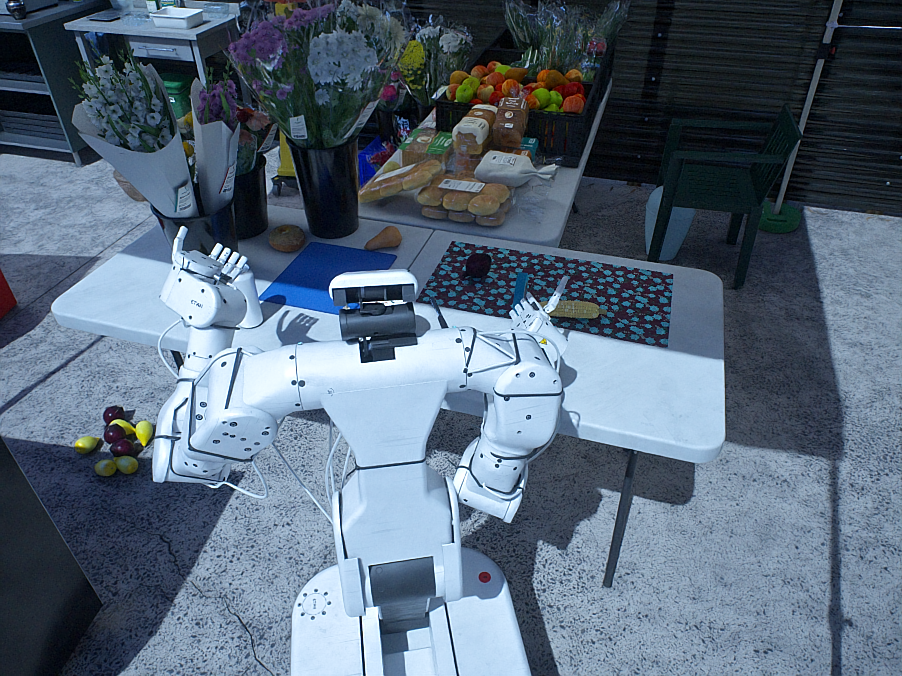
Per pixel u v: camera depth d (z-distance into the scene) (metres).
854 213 3.855
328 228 2.139
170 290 1.228
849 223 3.761
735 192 3.138
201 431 0.980
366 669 1.437
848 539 2.126
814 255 3.491
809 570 2.040
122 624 1.913
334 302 0.943
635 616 1.926
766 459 2.391
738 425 2.524
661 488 2.290
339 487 2.300
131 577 2.032
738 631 1.889
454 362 1.000
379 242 2.090
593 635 1.882
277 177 4.044
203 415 1.051
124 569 2.053
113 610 1.948
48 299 3.204
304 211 2.165
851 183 3.822
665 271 2.006
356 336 0.980
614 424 1.505
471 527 2.169
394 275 0.938
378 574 1.198
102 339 2.957
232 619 1.924
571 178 2.521
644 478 2.325
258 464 2.383
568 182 2.494
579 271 2.006
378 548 1.164
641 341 1.739
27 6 3.959
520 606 1.951
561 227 2.228
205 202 1.884
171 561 2.075
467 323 1.806
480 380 1.018
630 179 4.132
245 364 1.020
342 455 2.415
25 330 3.012
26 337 2.971
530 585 2.004
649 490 2.284
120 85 1.549
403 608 1.397
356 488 1.155
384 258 2.067
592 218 3.822
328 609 1.543
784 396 2.649
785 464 2.372
